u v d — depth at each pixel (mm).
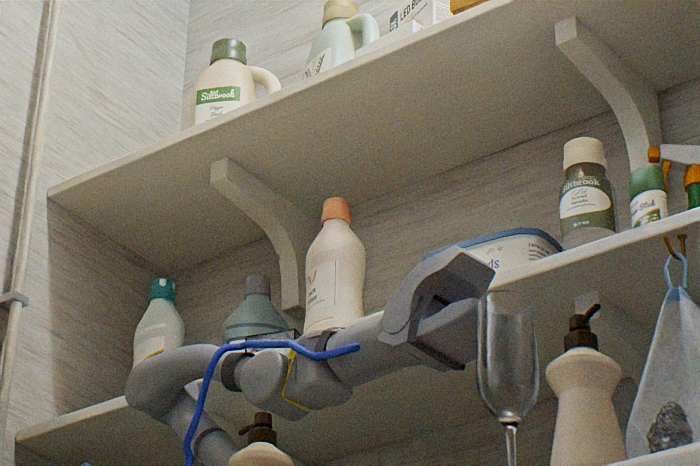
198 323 2997
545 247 2349
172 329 2697
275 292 2914
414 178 2818
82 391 2836
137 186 2891
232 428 2570
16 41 3023
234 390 2213
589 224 2253
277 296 2906
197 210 2936
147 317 2731
